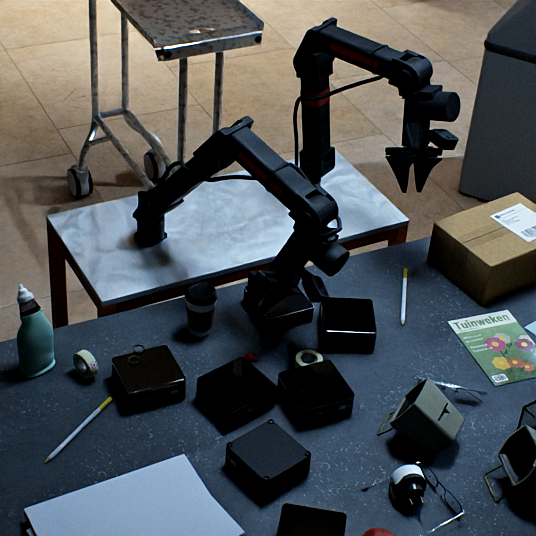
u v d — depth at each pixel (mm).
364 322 2379
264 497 2037
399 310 2501
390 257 2656
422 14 5624
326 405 2183
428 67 2419
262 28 3282
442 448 2124
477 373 2354
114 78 4883
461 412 2259
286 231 2662
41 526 1924
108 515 1953
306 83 2579
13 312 3613
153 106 4715
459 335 2444
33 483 2036
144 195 2506
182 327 2405
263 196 2772
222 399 2167
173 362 2240
